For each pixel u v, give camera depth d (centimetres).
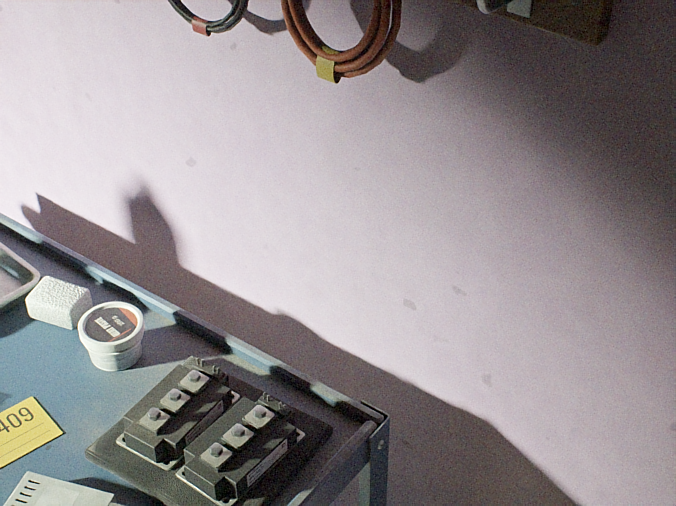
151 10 100.8
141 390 103.7
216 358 107.1
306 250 106.0
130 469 94.9
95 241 129.5
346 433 99.6
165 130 109.4
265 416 95.7
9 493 94.2
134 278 128.7
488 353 98.1
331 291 107.1
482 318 96.1
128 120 112.3
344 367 112.7
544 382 95.7
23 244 121.0
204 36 98.3
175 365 106.4
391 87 88.0
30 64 117.7
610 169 79.4
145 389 103.8
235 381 103.1
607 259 84.0
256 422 95.1
